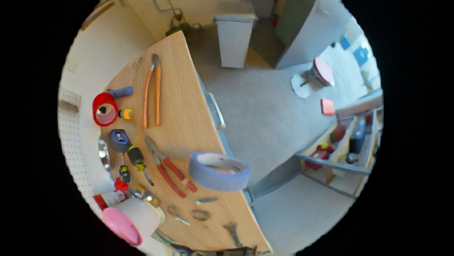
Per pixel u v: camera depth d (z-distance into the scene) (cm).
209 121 20.2
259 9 113.7
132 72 25.5
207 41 130.3
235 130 103.1
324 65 58.1
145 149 19.9
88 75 15.3
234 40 67.2
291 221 25.6
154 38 112.9
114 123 22.3
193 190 16.3
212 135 19.6
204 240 12.0
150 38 98.8
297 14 58.1
